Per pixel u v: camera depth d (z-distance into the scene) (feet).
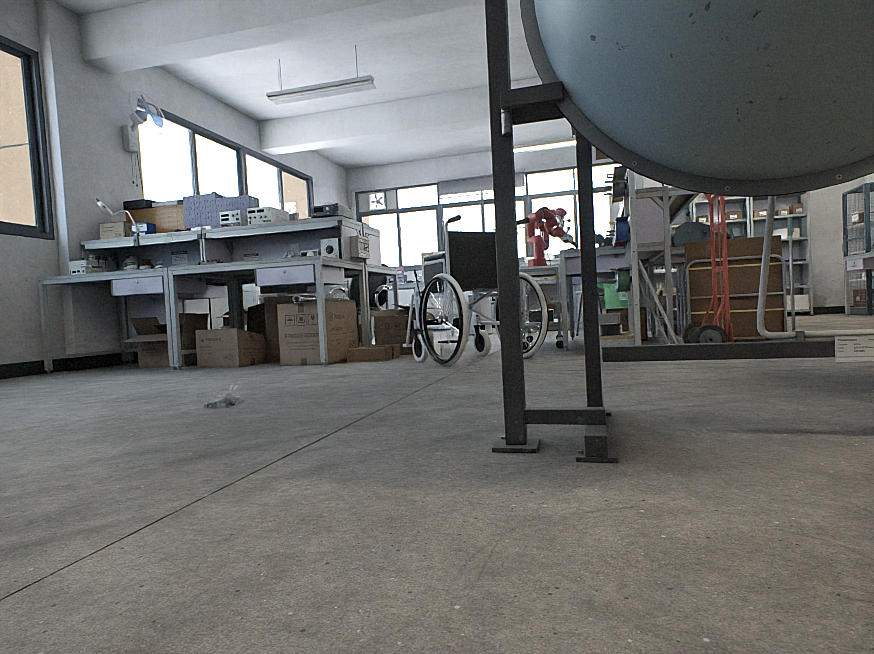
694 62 3.233
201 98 22.900
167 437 5.958
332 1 15.072
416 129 24.865
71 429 6.779
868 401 6.024
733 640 1.969
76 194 16.799
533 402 6.898
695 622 2.082
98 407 8.526
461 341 11.233
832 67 3.025
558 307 15.170
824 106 3.210
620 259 14.021
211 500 3.768
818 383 7.333
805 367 8.941
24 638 2.239
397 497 3.610
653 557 2.607
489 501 3.448
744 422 5.279
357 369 12.253
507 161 4.585
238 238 16.663
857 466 3.836
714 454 4.254
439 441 5.090
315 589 2.462
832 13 2.849
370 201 35.844
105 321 17.536
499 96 4.583
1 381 14.133
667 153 3.943
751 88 3.209
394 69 21.774
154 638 2.167
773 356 4.564
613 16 3.380
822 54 2.984
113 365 17.700
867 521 2.931
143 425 6.762
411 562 2.670
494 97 4.594
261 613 2.293
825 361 9.586
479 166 33.730
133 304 18.390
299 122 26.169
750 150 3.606
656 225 13.653
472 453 4.608
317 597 2.392
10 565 2.939
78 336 16.631
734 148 3.623
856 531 2.815
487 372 10.385
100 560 2.918
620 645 1.962
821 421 5.191
